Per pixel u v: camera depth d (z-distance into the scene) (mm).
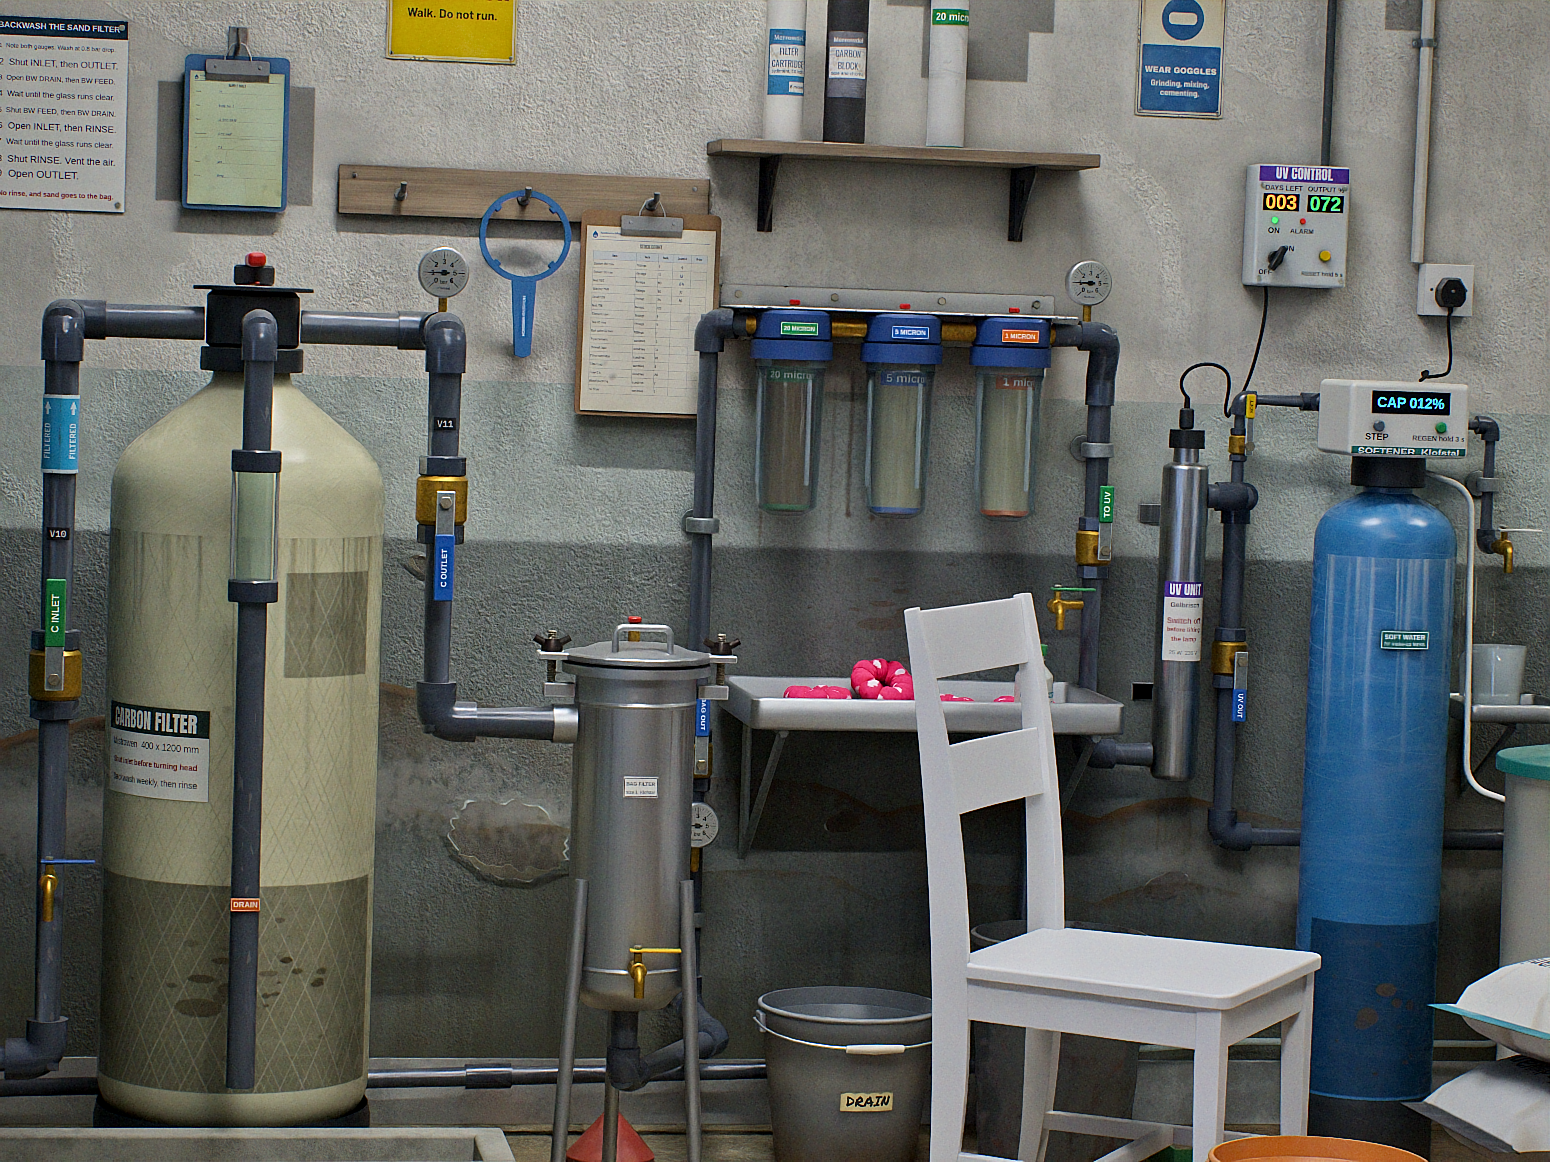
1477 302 6398
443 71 6093
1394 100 6350
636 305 6128
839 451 6241
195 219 6047
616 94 6140
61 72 5994
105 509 6057
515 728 5458
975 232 6252
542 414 6158
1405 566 6041
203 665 5394
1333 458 6377
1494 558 6435
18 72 5983
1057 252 6276
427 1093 6202
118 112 6012
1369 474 6099
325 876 5473
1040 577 6311
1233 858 6399
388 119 6085
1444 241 6381
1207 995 5095
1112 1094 5921
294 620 5411
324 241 6082
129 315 5510
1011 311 6116
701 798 6133
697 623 6107
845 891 6296
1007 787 5511
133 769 5453
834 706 5887
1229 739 6303
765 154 6059
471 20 6093
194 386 6066
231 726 5398
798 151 6033
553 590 6182
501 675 6178
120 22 6003
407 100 6087
